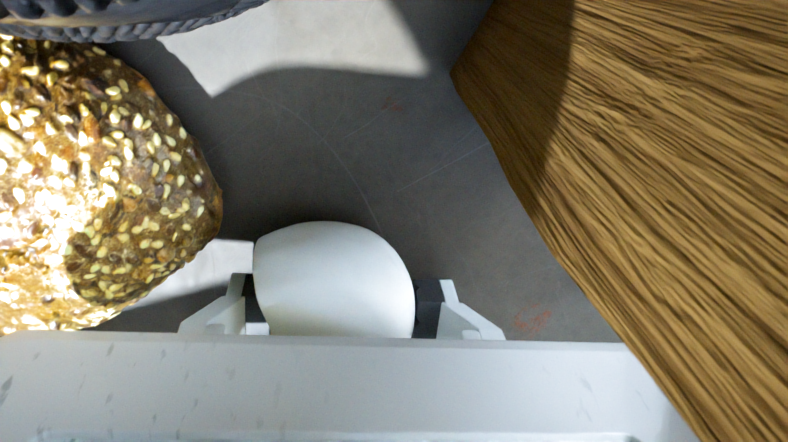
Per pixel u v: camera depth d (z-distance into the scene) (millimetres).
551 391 169
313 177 225
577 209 89
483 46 185
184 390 157
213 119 214
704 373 58
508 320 256
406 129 219
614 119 94
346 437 150
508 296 251
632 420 162
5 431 141
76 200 183
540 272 247
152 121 195
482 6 203
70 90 180
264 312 196
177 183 197
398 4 202
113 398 152
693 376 59
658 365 63
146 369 162
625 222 78
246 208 229
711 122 74
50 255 188
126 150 187
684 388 59
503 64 158
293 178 225
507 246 241
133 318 247
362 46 207
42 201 180
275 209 230
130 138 189
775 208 59
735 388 54
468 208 234
